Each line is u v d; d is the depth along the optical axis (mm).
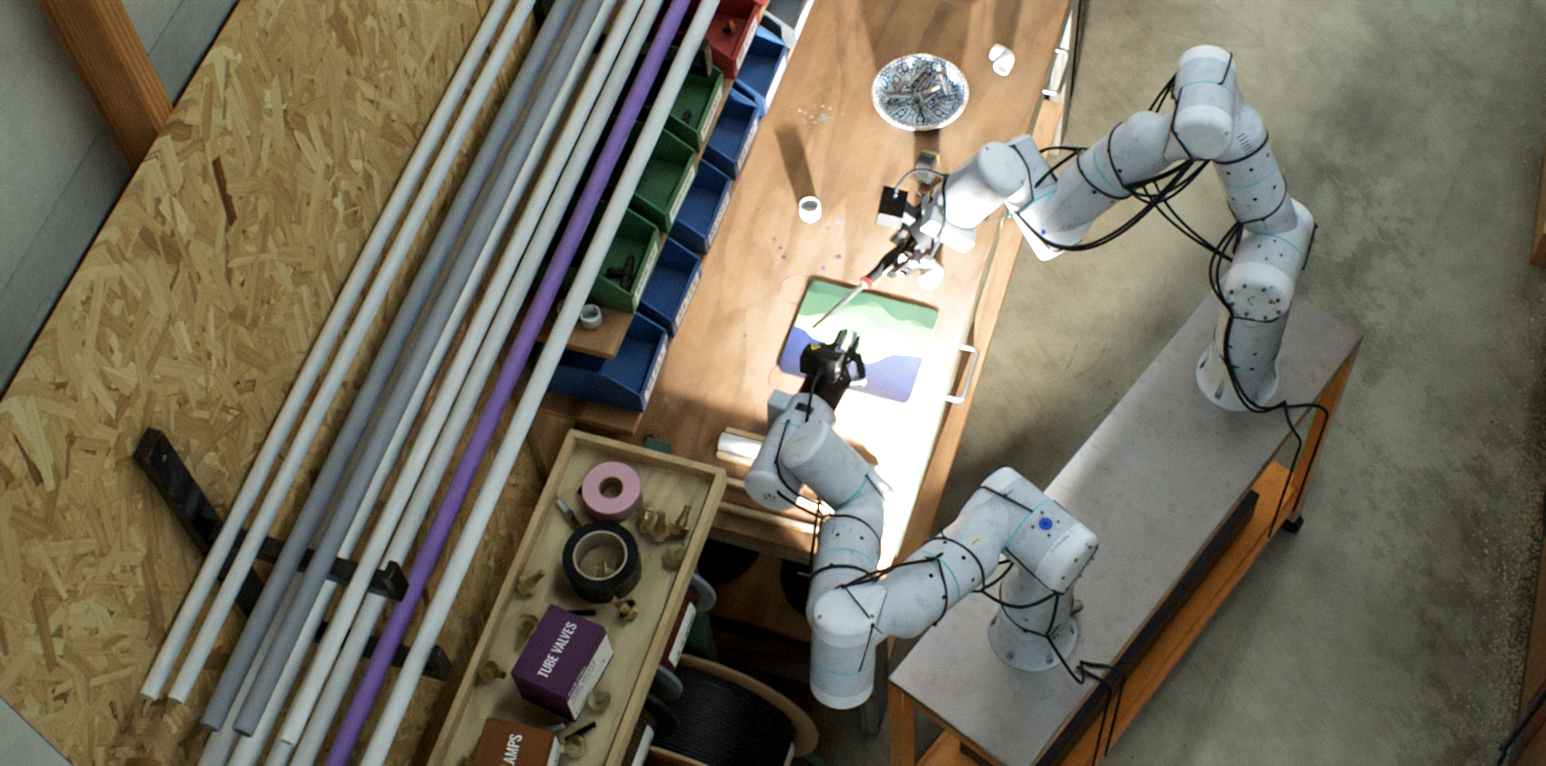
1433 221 4897
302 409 2569
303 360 2538
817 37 4137
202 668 2455
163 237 2126
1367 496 4498
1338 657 4292
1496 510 4460
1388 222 4902
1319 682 4263
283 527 2595
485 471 3308
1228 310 3436
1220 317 3552
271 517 2337
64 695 2138
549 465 3577
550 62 2999
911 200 3899
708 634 3664
